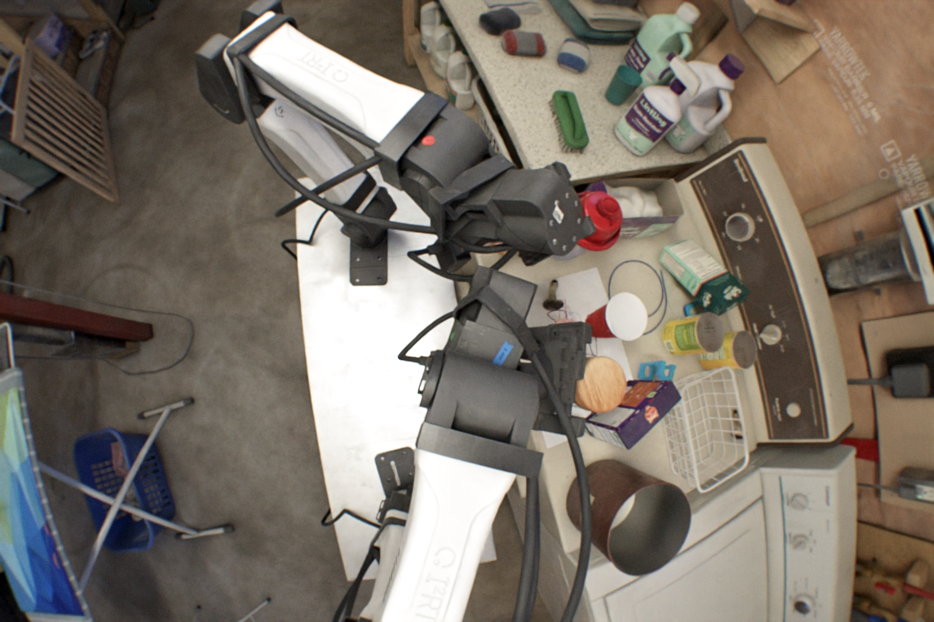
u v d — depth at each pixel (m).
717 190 0.605
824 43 0.363
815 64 0.406
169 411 1.350
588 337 0.341
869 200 0.409
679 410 0.618
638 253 0.654
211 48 0.204
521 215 0.260
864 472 0.511
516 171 0.263
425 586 0.169
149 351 1.413
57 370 1.342
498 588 1.388
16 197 1.278
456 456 0.199
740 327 0.632
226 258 1.501
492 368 0.234
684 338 0.568
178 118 1.583
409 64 1.691
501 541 1.422
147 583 1.238
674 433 0.607
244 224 1.528
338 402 0.589
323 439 0.578
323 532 1.373
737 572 0.574
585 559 0.191
